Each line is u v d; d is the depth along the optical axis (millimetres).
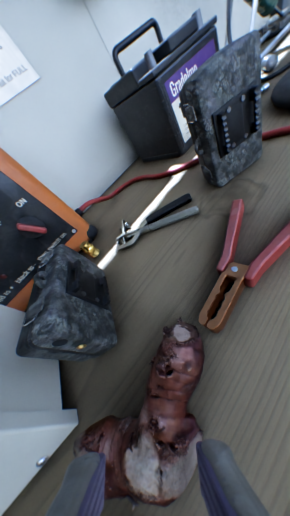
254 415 105
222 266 154
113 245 310
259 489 89
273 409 103
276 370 112
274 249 140
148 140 415
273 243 143
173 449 94
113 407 149
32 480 147
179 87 320
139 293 211
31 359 178
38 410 142
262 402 107
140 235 277
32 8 315
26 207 256
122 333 189
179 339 123
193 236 222
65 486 52
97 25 383
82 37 373
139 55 459
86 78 401
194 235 222
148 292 205
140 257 251
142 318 188
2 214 241
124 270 252
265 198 199
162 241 247
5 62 314
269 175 218
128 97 352
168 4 465
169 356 115
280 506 84
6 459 123
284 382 107
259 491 89
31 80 343
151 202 334
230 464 56
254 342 126
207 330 147
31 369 168
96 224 407
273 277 146
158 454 93
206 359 135
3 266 262
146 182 404
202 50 323
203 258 194
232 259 165
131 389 150
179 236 235
